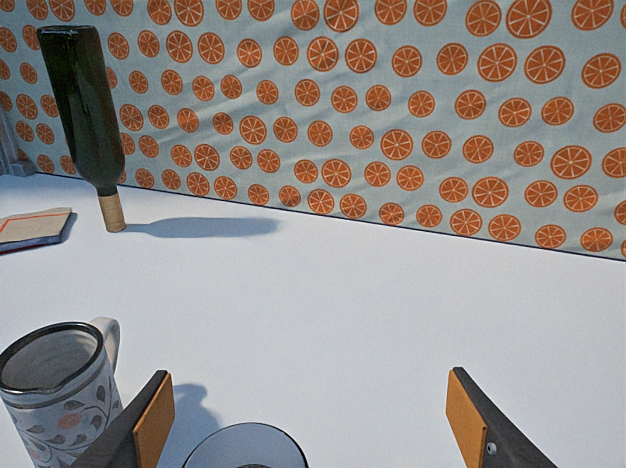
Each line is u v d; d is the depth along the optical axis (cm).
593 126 58.7
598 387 45.2
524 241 68.9
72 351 38.2
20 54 81.6
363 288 59.5
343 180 73.5
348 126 68.9
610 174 60.8
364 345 50.1
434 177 68.5
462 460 38.1
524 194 65.5
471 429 11.9
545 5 54.3
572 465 37.8
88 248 68.0
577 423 41.4
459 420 12.9
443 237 71.6
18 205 80.9
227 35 68.1
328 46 64.3
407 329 52.5
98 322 39.0
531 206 66.0
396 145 68.0
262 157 76.1
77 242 69.5
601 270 63.6
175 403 43.1
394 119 66.2
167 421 13.3
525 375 46.4
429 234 72.4
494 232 69.7
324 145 71.6
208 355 48.6
